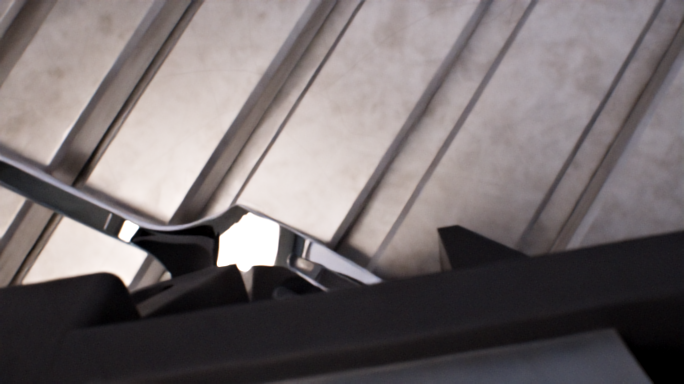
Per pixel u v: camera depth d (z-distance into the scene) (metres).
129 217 0.105
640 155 0.105
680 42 0.112
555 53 0.110
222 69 0.117
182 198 0.114
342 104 0.113
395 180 0.122
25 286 0.053
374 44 0.114
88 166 0.131
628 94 0.119
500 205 0.107
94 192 0.117
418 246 0.108
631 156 0.105
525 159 0.108
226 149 0.117
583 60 0.109
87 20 0.122
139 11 0.121
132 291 0.081
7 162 0.111
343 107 0.113
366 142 0.112
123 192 0.116
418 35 0.113
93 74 0.120
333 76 0.114
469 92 0.123
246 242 0.109
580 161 0.118
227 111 0.116
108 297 0.051
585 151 0.118
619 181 0.105
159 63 0.132
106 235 0.105
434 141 0.122
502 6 0.124
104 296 0.050
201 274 0.088
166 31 0.129
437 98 0.123
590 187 0.114
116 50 0.120
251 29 0.117
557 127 0.108
